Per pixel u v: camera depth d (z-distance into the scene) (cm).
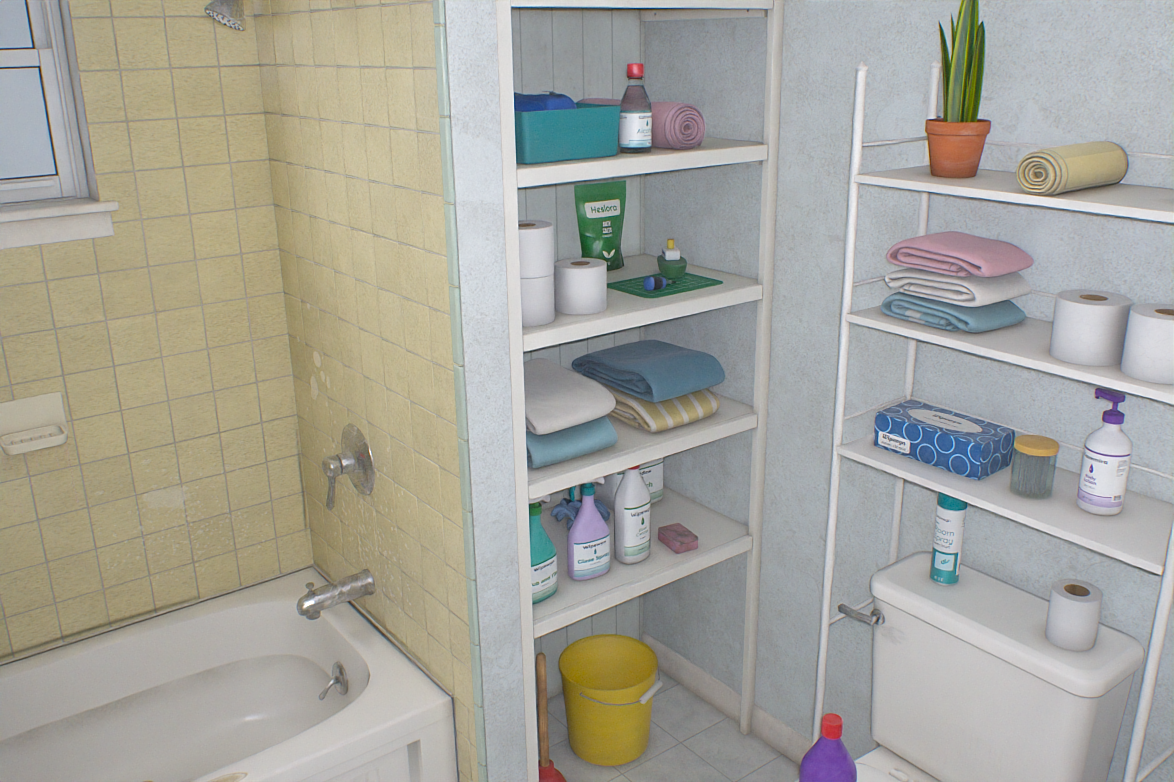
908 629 200.6
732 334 255.8
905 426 195.4
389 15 188.1
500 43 182.1
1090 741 177.6
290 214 247.0
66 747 247.4
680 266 242.6
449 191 183.2
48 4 222.1
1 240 219.8
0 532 234.5
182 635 260.2
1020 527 201.4
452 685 227.1
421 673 236.5
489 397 199.3
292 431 272.7
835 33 212.6
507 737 224.6
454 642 221.5
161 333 245.7
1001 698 186.4
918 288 184.2
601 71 253.3
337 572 272.1
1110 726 181.7
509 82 185.2
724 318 257.0
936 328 183.4
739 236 246.9
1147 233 170.4
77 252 230.0
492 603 212.6
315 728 217.9
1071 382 186.7
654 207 269.6
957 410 205.5
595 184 249.7
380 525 241.4
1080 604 176.3
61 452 238.4
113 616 255.4
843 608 208.9
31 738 242.4
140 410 247.2
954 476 188.0
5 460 231.4
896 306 190.3
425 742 227.0
